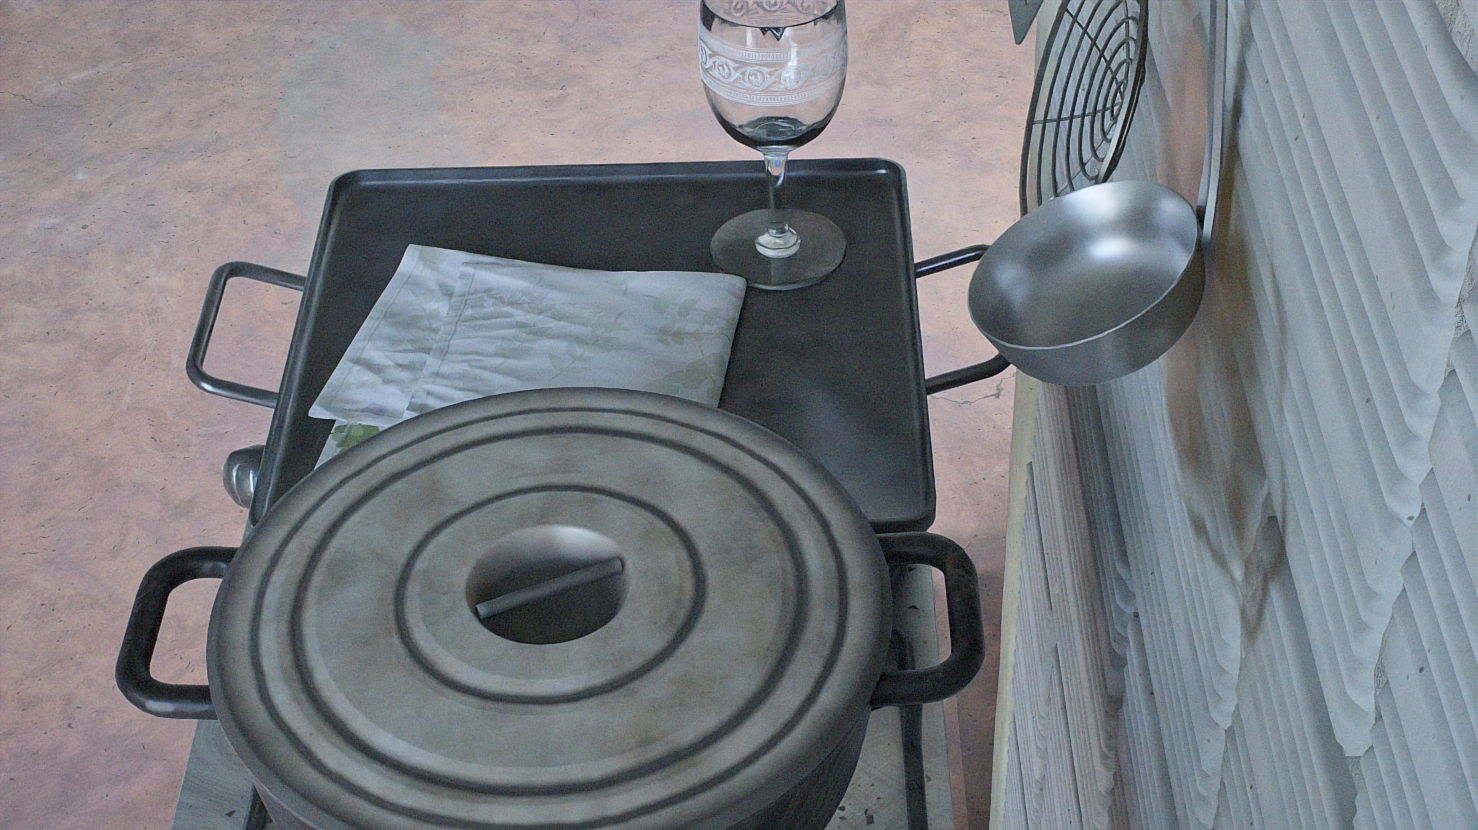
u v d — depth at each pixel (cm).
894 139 273.3
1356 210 59.1
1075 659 118.6
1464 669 50.3
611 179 120.9
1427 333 53.3
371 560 83.4
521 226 118.2
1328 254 62.2
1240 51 74.5
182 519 225.8
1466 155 50.8
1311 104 64.7
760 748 76.6
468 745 76.5
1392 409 56.8
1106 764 109.4
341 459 88.5
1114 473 103.6
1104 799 111.1
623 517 84.4
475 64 289.2
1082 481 114.5
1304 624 68.5
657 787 75.2
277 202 267.0
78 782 200.2
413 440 89.3
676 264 115.3
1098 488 108.3
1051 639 132.6
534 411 90.4
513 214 119.1
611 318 111.3
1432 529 52.2
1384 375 57.6
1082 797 116.9
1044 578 133.1
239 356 245.2
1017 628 148.8
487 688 78.4
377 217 119.2
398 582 82.6
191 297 253.4
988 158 269.6
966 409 234.9
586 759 75.9
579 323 111.1
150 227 263.9
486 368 108.7
